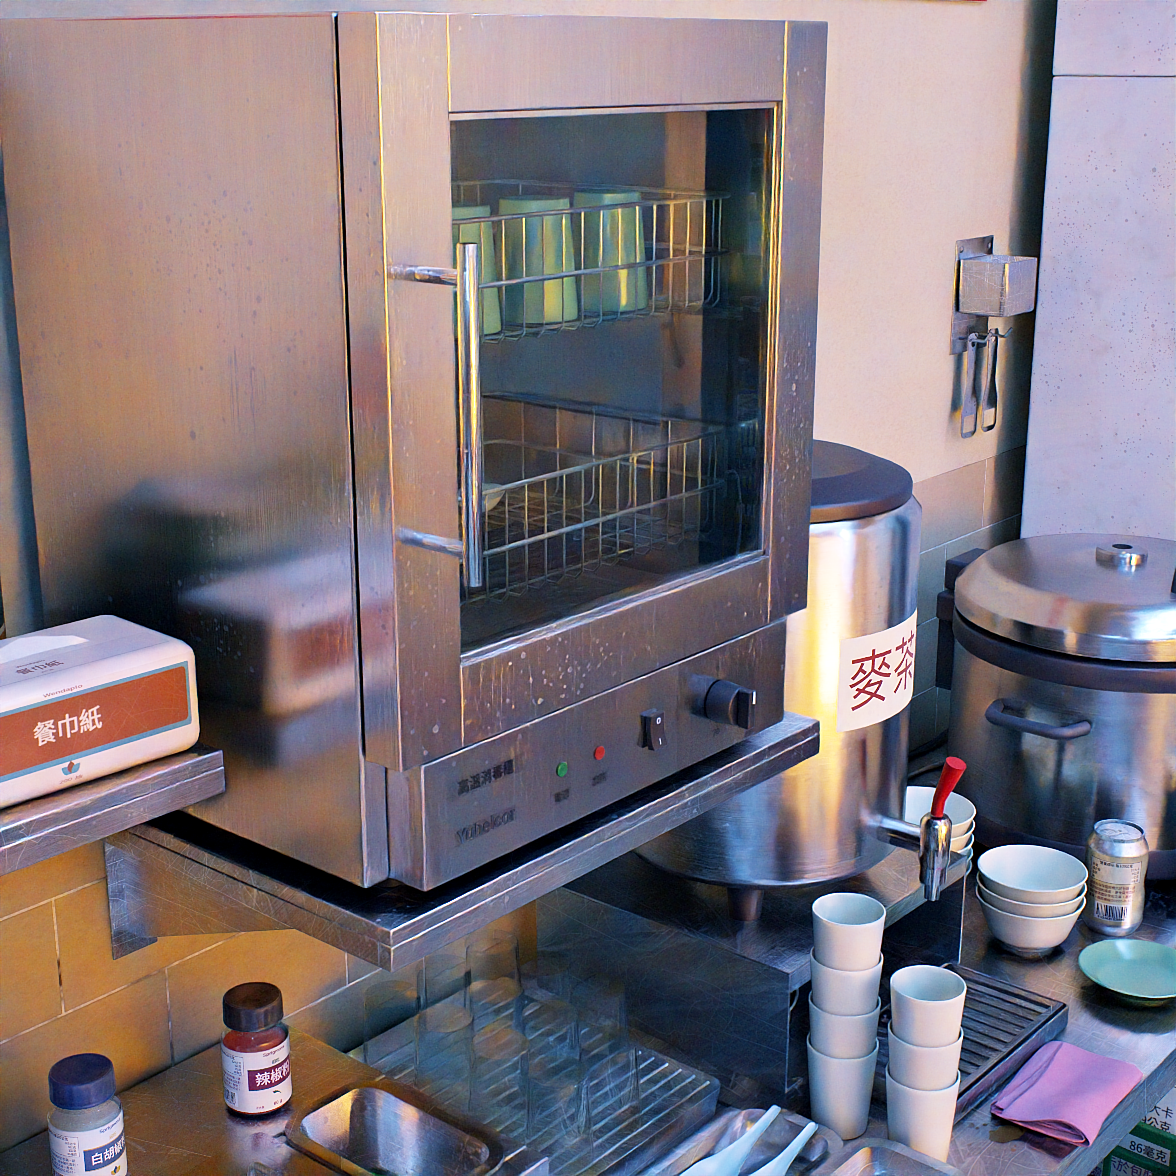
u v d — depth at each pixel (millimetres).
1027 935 1908
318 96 1022
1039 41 2407
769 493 1366
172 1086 1508
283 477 1117
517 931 1895
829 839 1693
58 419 1264
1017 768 2089
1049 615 2028
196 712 1168
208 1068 1534
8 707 1065
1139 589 2046
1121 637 1985
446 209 1047
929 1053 1511
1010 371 2519
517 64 1070
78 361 1232
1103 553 2134
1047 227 2394
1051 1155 1578
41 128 1201
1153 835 2048
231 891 1231
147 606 1243
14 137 1224
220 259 1110
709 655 1347
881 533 1632
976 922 2002
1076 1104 1618
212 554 1181
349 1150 1496
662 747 1322
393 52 993
